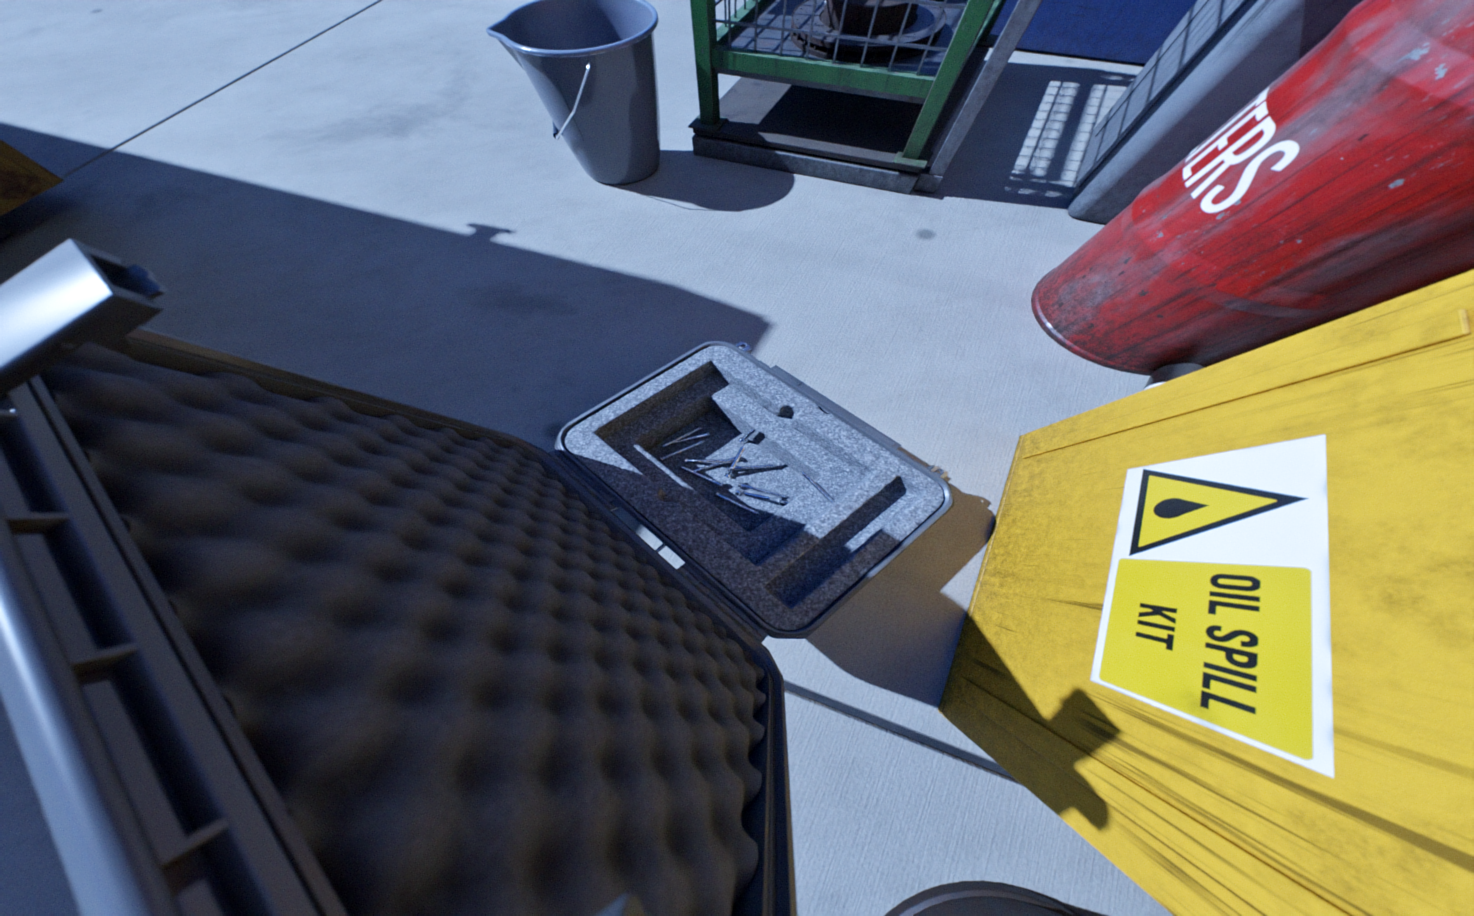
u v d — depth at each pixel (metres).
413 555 0.190
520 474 0.395
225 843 0.076
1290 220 0.412
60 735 0.074
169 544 0.124
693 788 0.176
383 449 0.260
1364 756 0.191
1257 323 0.513
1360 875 0.177
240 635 0.114
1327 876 0.184
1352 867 0.179
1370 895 0.172
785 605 0.430
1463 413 0.216
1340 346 0.284
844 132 0.852
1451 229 0.363
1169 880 0.230
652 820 0.150
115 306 0.115
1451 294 0.244
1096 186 0.749
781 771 0.226
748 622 0.412
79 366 0.161
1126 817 0.263
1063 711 0.339
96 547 0.102
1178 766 0.252
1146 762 0.268
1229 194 0.439
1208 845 0.221
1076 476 0.465
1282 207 0.410
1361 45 0.342
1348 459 0.250
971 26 0.594
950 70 0.650
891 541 0.443
